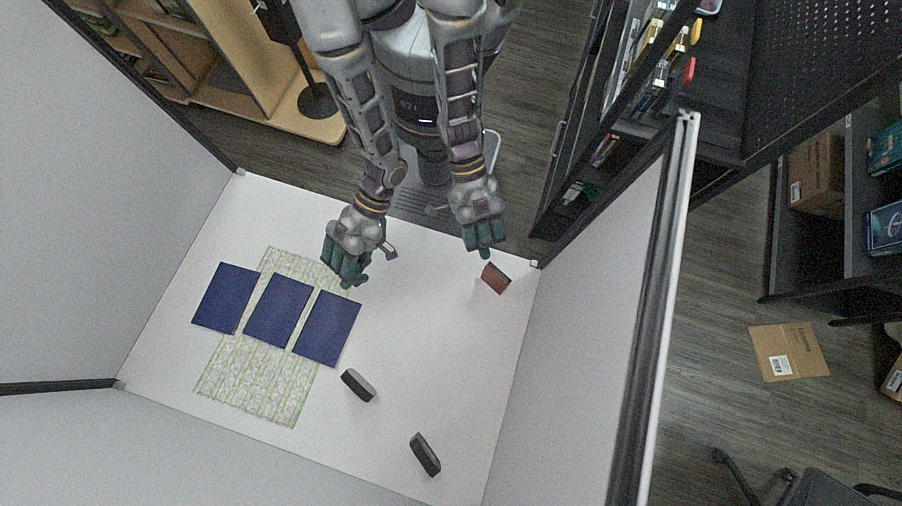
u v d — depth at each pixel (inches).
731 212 80.23
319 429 37.20
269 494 27.20
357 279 36.39
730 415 67.70
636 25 45.40
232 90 81.43
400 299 41.37
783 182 78.25
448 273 42.38
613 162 54.59
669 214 15.46
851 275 57.40
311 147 83.25
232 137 83.66
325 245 34.37
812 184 71.94
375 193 31.30
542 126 86.08
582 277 26.11
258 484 28.11
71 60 26.56
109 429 28.72
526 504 22.77
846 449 66.32
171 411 36.67
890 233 55.43
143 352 39.15
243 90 81.48
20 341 28.92
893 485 64.71
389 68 38.57
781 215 75.89
